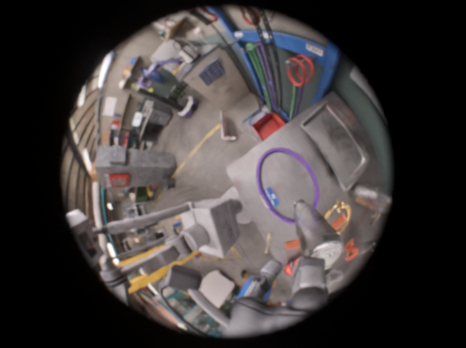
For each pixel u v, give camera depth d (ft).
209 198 5.234
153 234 14.004
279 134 1.016
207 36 1.058
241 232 4.254
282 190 1.014
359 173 0.406
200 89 2.864
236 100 4.193
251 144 4.010
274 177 1.065
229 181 4.580
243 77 2.910
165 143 8.224
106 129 4.353
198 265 6.414
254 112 3.619
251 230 3.995
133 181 4.845
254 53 0.701
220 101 3.876
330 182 0.699
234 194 3.505
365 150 0.325
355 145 0.457
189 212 1.839
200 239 1.420
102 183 2.731
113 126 4.486
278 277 2.938
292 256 0.850
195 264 6.662
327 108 0.624
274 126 3.312
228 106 4.383
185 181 6.344
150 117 6.239
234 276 4.417
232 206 2.267
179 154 6.742
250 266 3.893
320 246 0.195
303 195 0.880
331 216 0.651
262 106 3.422
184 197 6.479
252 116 3.645
